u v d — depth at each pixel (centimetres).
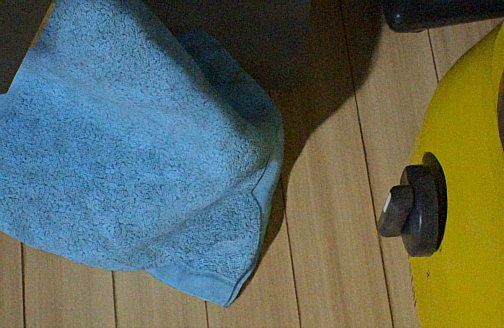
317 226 58.8
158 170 54.0
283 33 60.4
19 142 53.9
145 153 54.2
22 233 53.5
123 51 49.2
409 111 61.2
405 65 62.3
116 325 57.0
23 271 58.3
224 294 56.8
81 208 53.6
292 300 57.3
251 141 53.6
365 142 60.6
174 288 57.7
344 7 63.8
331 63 62.4
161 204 53.9
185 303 57.4
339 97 61.6
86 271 58.2
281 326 56.8
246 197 58.1
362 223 58.8
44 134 54.2
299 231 58.7
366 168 59.9
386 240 58.4
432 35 63.0
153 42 49.7
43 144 54.0
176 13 60.2
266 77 61.2
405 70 62.2
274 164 58.5
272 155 58.0
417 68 62.2
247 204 57.9
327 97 61.7
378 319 56.8
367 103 61.5
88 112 54.7
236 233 57.0
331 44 62.9
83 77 50.1
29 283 58.0
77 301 57.6
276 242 58.5
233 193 57.8
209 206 57.1
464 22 61.7
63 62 49.6
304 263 58.1
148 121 53.7
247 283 57.7
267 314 57.1
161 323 57.0
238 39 60.4
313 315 57.0
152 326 57.0
